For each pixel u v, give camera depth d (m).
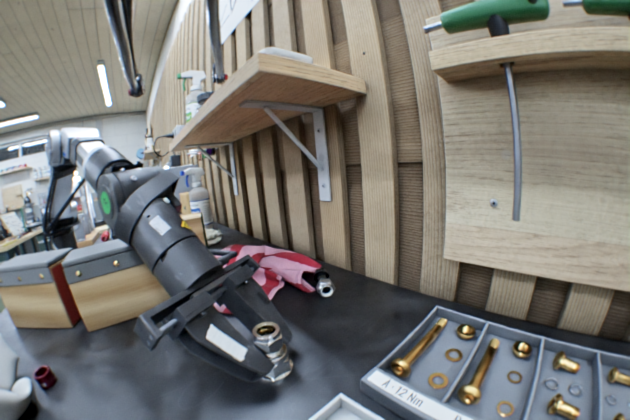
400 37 0.255
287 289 0.348
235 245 0.415
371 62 0.285
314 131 0.393
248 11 0.482
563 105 0.114
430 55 0.158
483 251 0.197
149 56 2.083
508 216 0.173
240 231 0.734
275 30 0.420
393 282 0.335
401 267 0.340
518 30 0.121
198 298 0.169
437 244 0.272
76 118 3.018
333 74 0.259
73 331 0.213
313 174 0.451
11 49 0.777
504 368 0.138
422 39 0.223
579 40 0.068
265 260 0.400
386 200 0.320
